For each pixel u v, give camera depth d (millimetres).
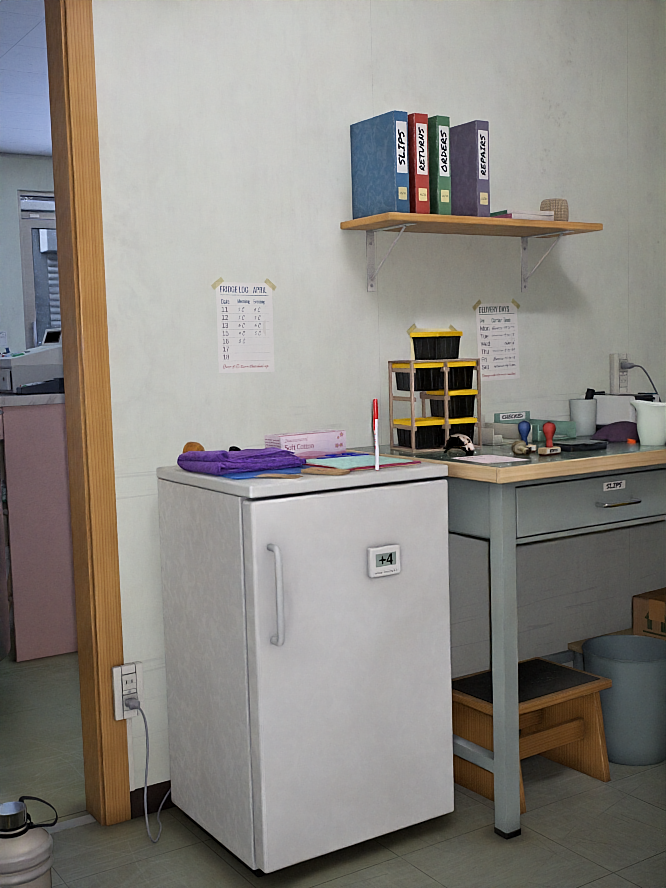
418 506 2185
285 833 2057
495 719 2248
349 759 2129
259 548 1988
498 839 2249
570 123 3011
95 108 2253
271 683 2020
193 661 2251
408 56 2695
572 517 2296
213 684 2175
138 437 2361
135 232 2329
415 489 2179
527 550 3019
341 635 2101
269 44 2480
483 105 2837
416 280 2751
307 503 2039
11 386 3744
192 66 2379
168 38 2344
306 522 2041
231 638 2088
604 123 3084
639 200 3182
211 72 2405
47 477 3678
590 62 3039
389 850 2214
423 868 2134
